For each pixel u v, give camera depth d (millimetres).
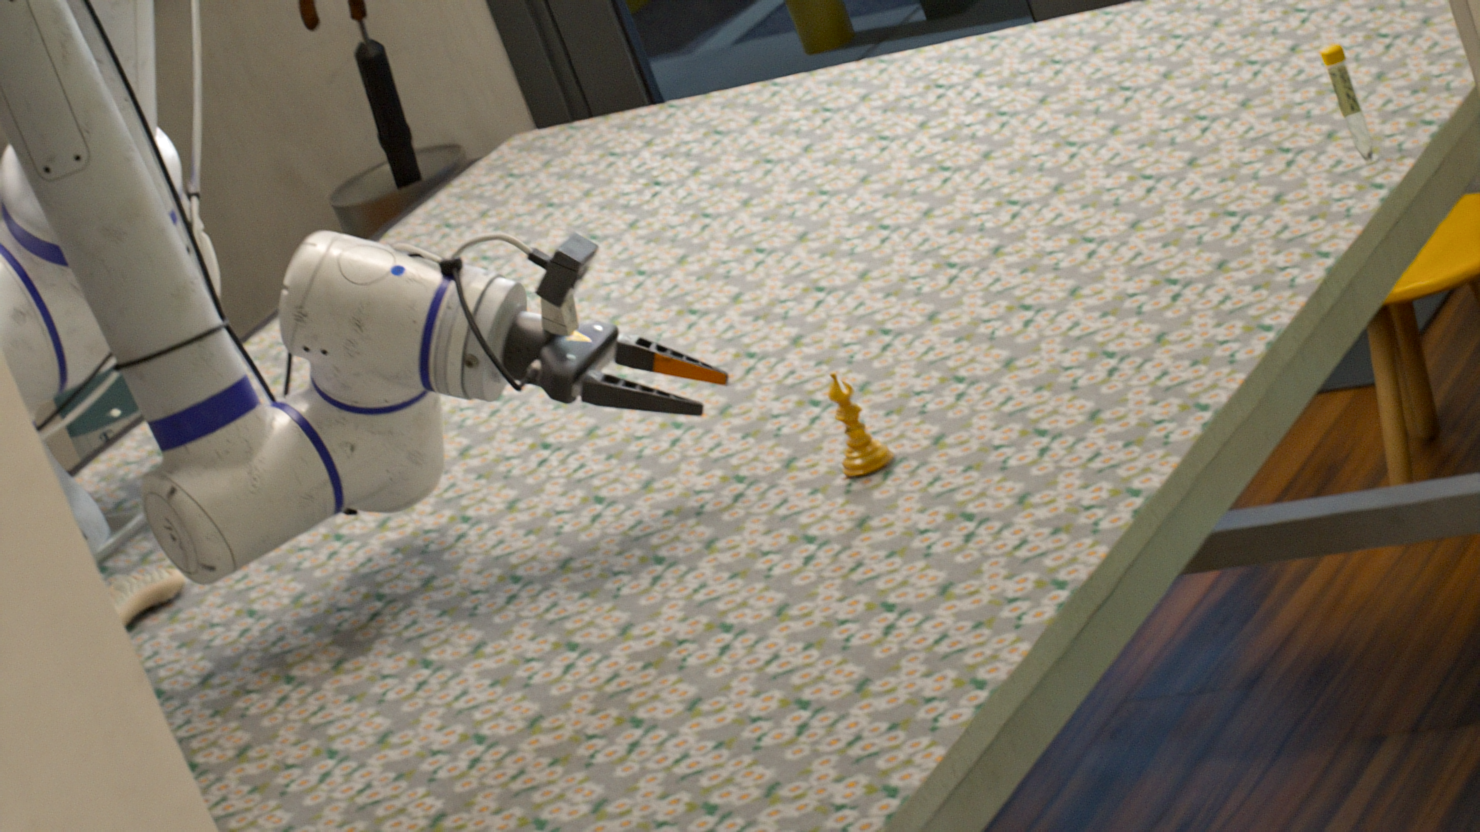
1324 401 4934
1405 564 4363
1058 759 4198
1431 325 5053
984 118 3727
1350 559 4432
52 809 763
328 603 3044
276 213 6103
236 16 5993
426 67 5868
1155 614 4482
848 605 2666
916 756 2387
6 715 758
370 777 2662
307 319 2950
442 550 3073
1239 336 2904
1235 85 3535
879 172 3676
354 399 2985
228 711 2884
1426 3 3567
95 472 3629
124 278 2937
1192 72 3625
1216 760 4057
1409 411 4689
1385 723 3996
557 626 2822
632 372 3349
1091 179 3417
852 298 3332
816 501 2886
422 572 3039
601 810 2473
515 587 2933
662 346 2981
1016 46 3940
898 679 2513
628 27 5703
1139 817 3992
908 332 3191
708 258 3602
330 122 5988
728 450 3066
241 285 6191
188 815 796
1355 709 4053
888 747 2415
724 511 2935
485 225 4003
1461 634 4134
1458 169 3247
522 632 2835
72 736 773
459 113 5872
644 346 2988
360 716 2782
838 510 2852
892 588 2668
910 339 3172
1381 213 3072
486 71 5821
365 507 3061
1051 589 2567
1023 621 2532
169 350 2942
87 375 3392
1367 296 3045
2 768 754
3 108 2934
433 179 5701
